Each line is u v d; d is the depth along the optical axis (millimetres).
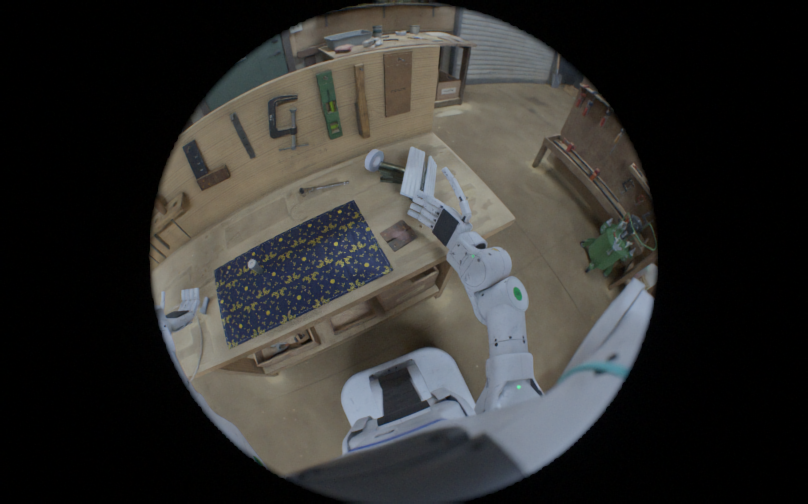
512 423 86
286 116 539
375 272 593
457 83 2228
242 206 694
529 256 1587
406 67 571
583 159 1658
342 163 772
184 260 598
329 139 684
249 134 515
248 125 491
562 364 1233
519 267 1548
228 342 493
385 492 59
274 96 468
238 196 653
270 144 582
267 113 498
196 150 428
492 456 63
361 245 627
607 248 1297
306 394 1167
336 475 80
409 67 574
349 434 331
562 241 1651
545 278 1510
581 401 70
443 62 2447
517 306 426
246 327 516
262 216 673
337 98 576
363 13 1488
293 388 1176
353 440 288
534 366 1243
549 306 1418
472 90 2756
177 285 555
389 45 1538
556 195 1874
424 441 99
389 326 1371
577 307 1406
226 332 505
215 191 579
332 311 548
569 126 1613
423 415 299
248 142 530
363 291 572
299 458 962
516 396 331
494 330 422
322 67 469
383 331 1357
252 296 555
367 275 589
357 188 719
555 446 55
